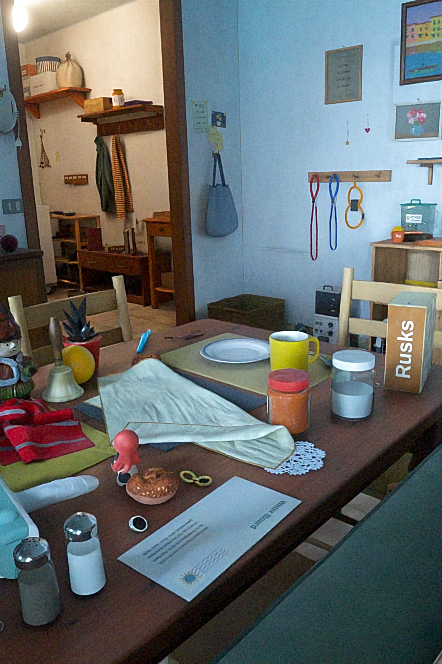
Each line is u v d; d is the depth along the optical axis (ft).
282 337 3.744
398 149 10.661
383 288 5.267
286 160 12.477
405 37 10.007
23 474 2.609
